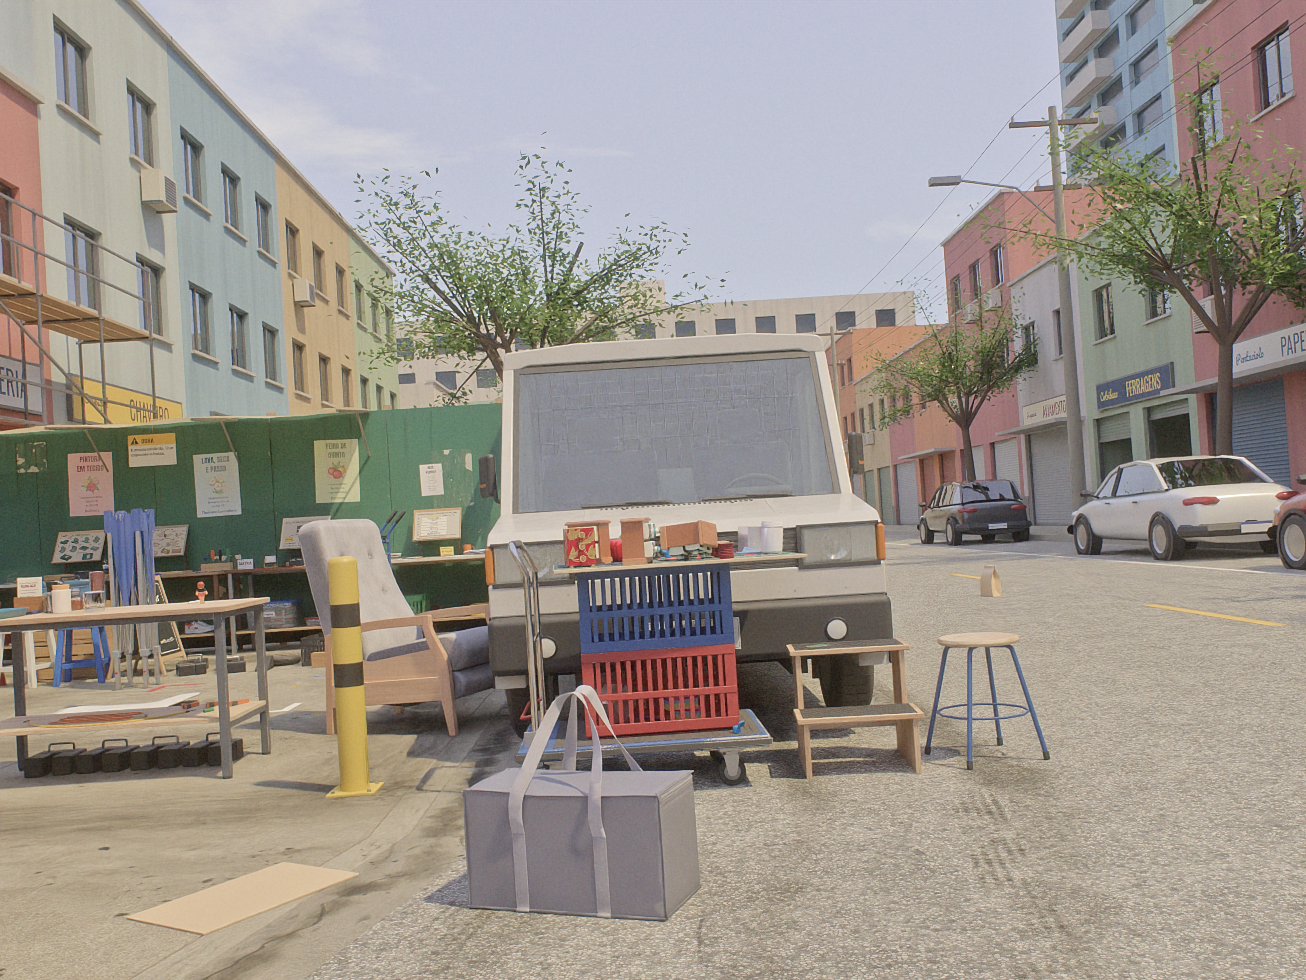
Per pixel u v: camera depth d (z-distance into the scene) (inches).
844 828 138.51
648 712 179.07
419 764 193.75
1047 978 91.62
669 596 179.72
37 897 130.94
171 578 437.16
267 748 211.83
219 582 440.62
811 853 129.20
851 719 164.56
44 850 151.98
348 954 106.68
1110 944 97.73
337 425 442.53
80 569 439.89
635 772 120.69
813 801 152.38
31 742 243.35
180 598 440.27
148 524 334.37
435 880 127.91
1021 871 118.37
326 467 442.12
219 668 191.88
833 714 166.78
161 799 178.94
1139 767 159.88
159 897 128.03
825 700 215.81
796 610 189.45
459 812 158.53
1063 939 99.49
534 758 115.81
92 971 106.44
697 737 162.26
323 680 320.77
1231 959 93.07
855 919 107.51
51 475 440.44
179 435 441.51
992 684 177.93
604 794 112.57
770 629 189.32
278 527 441.39
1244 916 102.18
